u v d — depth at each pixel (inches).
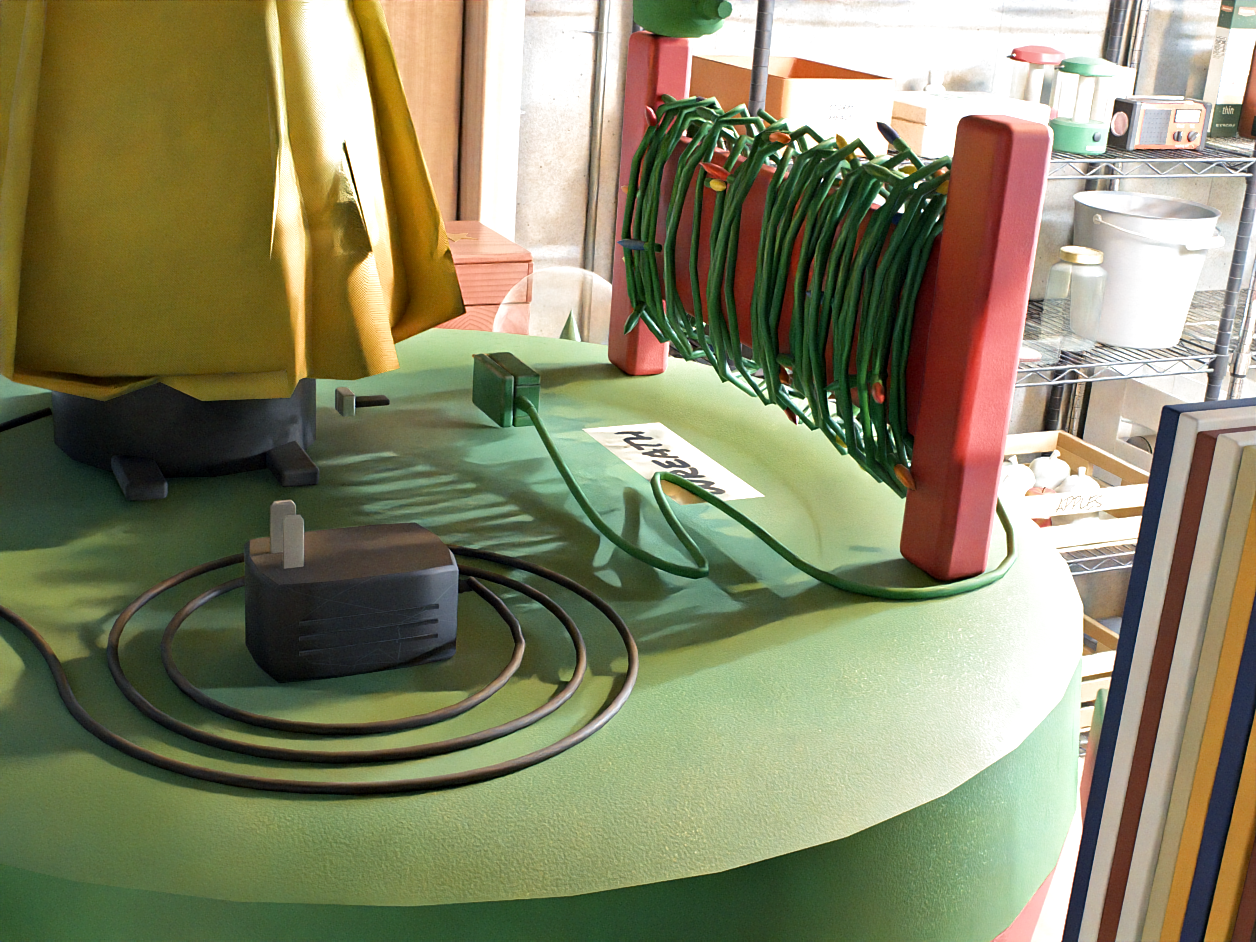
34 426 27.91
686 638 22.02
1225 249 139.26
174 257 23.78
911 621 22.67
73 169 23.28
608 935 17.07
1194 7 129.02
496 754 18.46
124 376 24.63
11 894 16.68
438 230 27.72
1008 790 20.46
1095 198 122.24
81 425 25.96
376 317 24.43
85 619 21.30
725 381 29.91
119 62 23.18
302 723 18.56
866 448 24.47
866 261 23.80
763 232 27.19
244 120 23.62
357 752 18.03
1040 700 21.52
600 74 108.63
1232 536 10.30
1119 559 146.48
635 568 24.15
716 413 31.06
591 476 27.29
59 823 16.92
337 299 24.30
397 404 30.72
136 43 23.20
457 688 20.22
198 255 23.83
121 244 23.61
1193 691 10.72
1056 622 23.60
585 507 25.47
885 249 24.76
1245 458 10.14
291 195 23.60
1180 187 134.73
